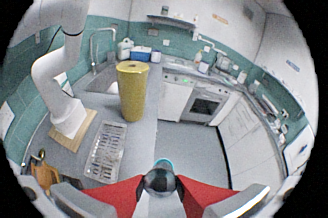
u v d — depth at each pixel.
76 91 0.427
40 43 0.111
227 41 1.022
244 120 0.900
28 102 0.122
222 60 1.062
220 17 0.784
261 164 0.413
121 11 0.699
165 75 0.959
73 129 0.244
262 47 0.767
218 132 1.508
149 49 0.931
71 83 0.442
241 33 0.839
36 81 0.090
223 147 1.253
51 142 0.182
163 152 1.140
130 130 0.329
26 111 0.108
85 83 0.499
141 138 0.313
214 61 1.298
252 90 0.952
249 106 0.845
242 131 0.894
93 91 0.453
